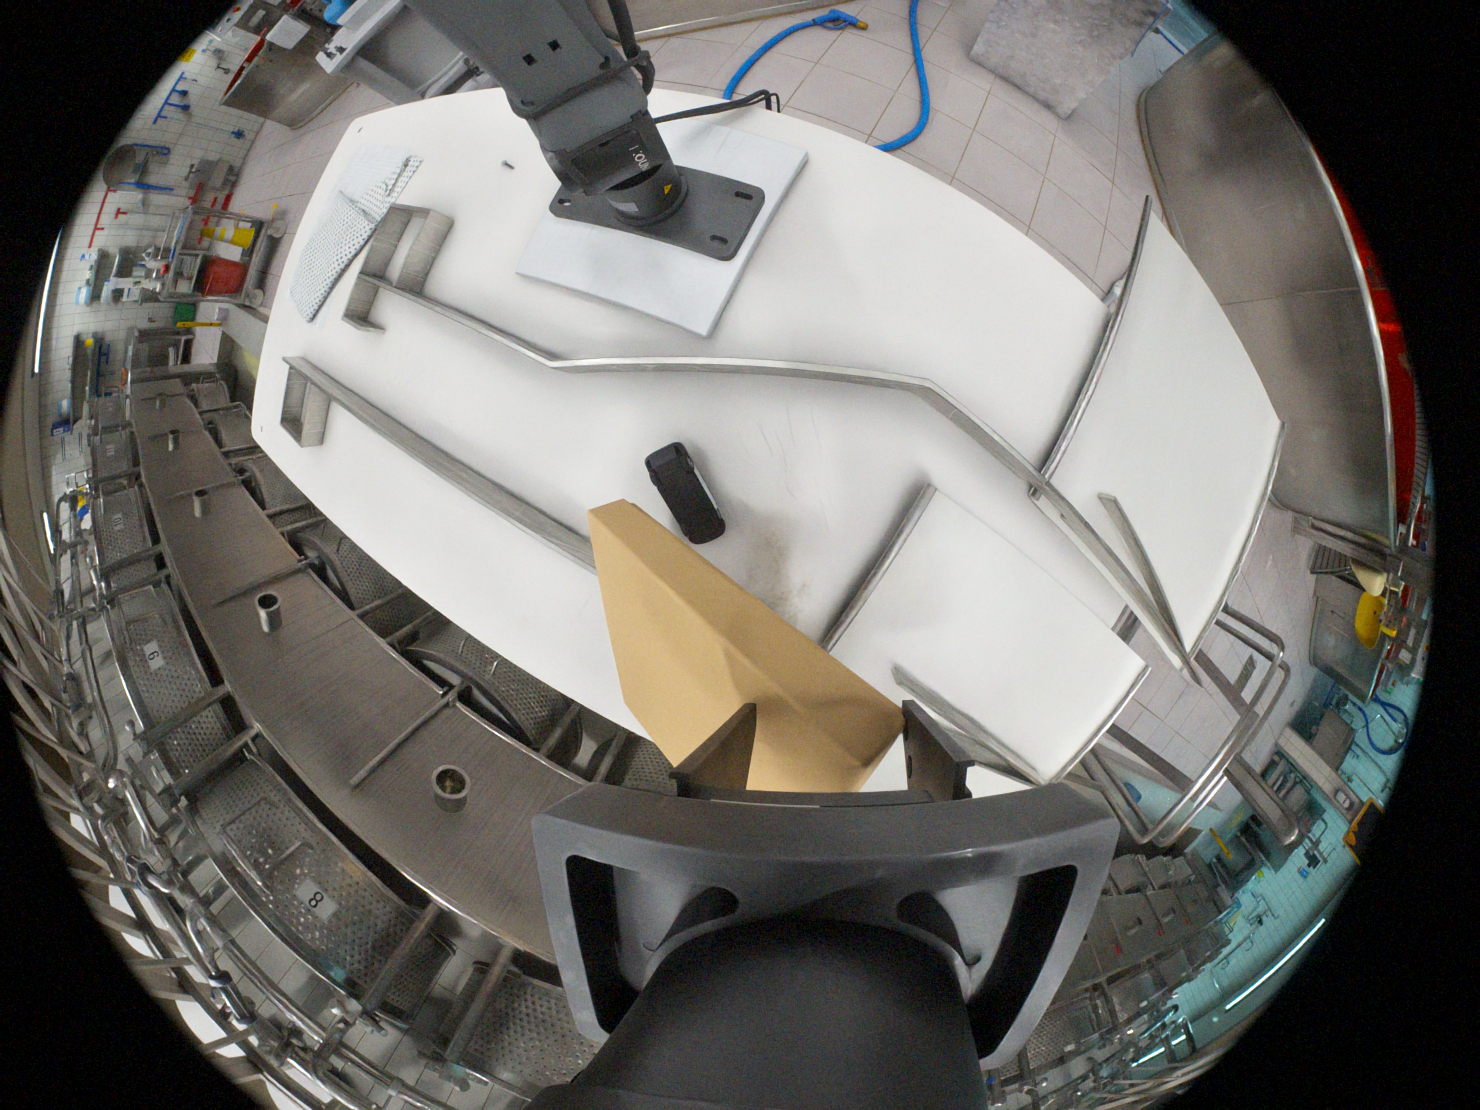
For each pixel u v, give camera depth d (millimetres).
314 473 424
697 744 228
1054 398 272
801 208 267
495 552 396
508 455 365
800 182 259
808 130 239
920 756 101
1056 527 301
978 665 345
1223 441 219
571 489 364
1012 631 331
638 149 160
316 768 471
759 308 298
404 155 277
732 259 279
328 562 888
